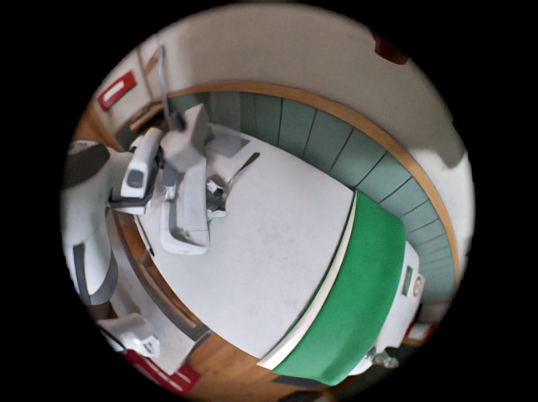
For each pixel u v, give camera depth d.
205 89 0.283
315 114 0.218
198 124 0.086
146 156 0.076
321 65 0.112
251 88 0.226
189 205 0.167
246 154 0.322
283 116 0.267
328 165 0.305
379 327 0.101
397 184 0.184
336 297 0.173
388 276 0.162
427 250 0.162
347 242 0.221
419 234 0.181
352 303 0.163
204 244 0.160
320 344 0.128
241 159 0.314
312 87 0.168
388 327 0.110
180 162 0.080
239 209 0.253
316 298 0.177
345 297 0.171
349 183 0.298
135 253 0.807
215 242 0.224
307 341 0.135
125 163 0.078
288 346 0.133
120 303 0.149
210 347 0.519
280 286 0.193
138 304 0.186
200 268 0.200
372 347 0.090
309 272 0.203
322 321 0.153
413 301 0.221
